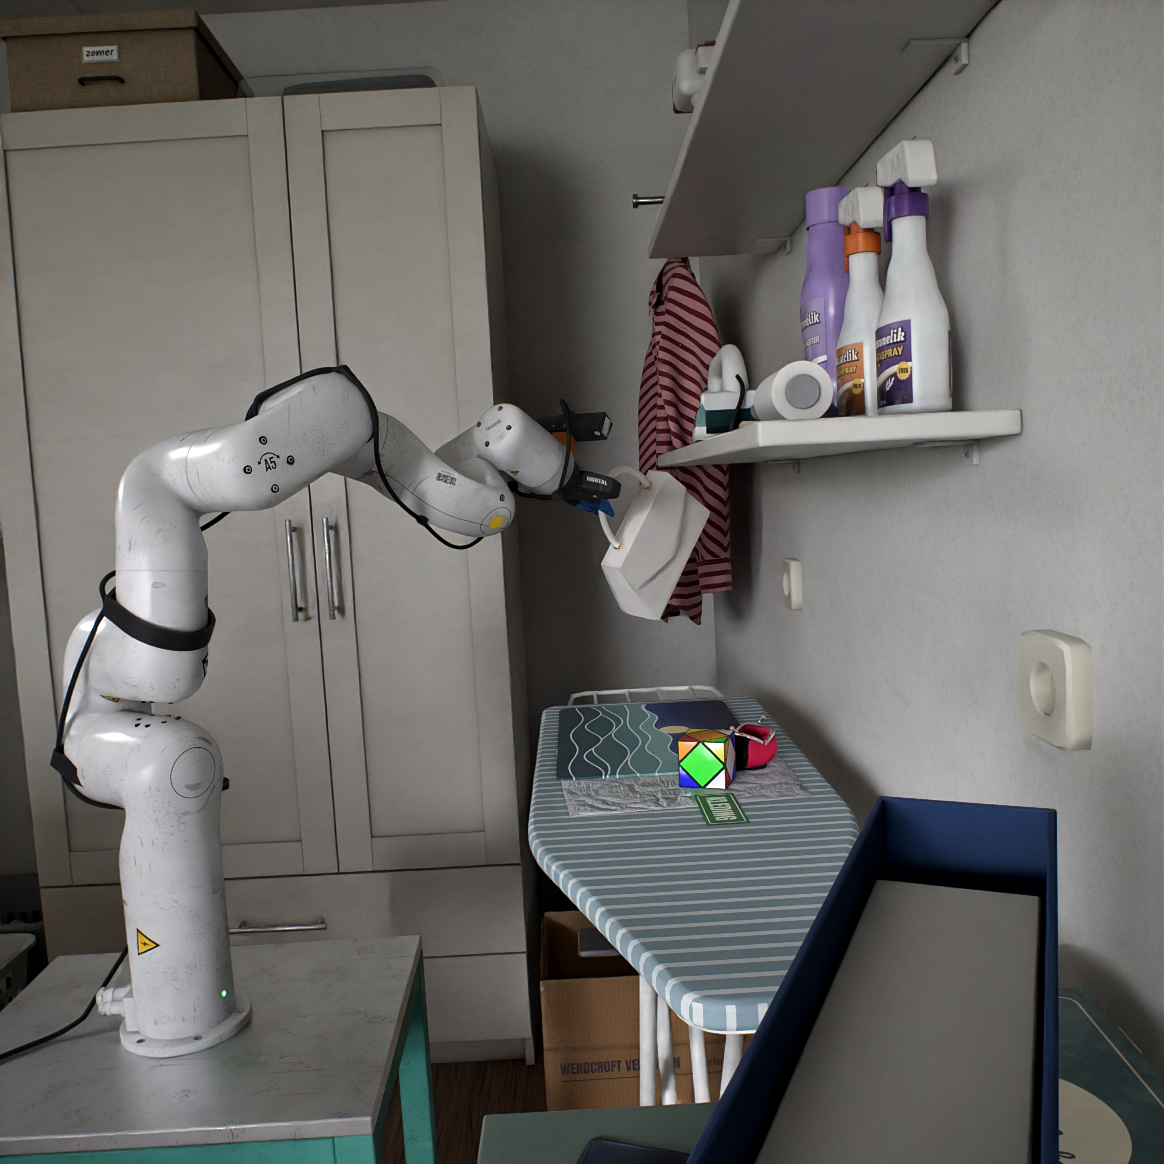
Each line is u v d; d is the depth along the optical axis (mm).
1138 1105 521
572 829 1057
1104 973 705
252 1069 921
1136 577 641
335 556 2012
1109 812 689
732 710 1559
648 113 2541
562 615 2647
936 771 1030
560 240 2565
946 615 980
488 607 2025
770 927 802
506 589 2056
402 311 1981
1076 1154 486
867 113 1021
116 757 951
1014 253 789
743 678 2227
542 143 2544
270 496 962
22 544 2001
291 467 974
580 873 936
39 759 2038
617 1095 1683
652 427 2304
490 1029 2101
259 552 2017
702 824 1051
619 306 2581
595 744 1383
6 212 1946
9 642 2632
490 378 1987
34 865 2684
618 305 2581
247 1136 839
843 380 962
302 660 2029
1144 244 610
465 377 1986
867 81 936
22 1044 980
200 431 998
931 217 960
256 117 1938
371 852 2065
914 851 314
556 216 2560
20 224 1956
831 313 1035
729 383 1380
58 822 2050
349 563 2014
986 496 870
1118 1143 492
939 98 922
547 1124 660
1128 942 671
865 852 283
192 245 1964
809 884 882
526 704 2572
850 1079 193
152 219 1959
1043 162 732
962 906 267
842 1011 218
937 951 243
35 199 1952
